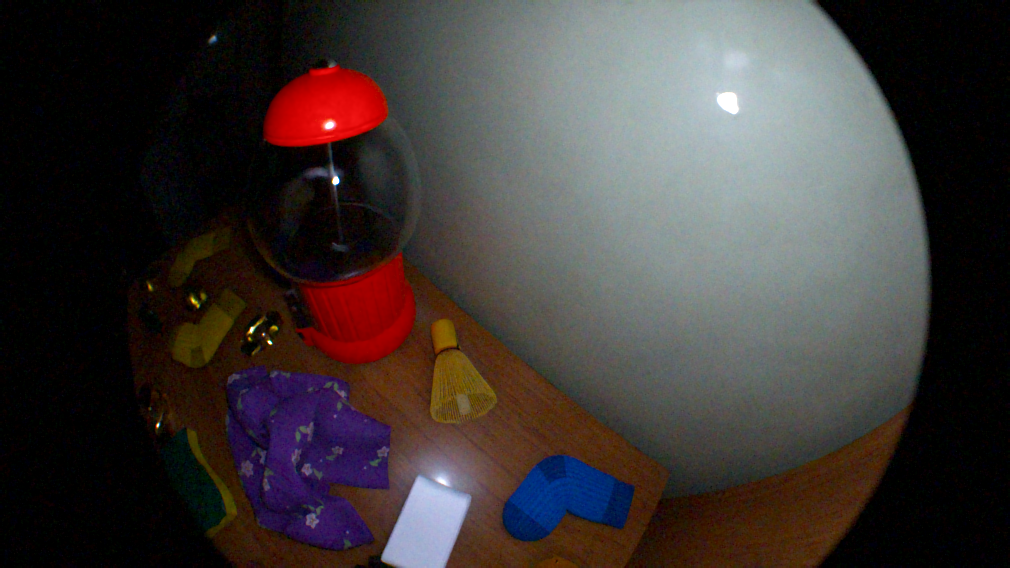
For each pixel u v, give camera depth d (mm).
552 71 167
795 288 141
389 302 262
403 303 300
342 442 208
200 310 229
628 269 219
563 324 297
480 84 203
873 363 107
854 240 99
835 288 119
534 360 365
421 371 302
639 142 164
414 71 231
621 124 164
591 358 299
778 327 160
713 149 138
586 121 176
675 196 168
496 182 251
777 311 156
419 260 410
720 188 147
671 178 164
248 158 1439
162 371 156
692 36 106
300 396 203
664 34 115
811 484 137
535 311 313
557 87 173
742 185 137
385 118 159
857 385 121
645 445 325
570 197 217
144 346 150
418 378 296
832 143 86
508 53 175
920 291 62
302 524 137
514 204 253
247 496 145
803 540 97
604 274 235
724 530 196
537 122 197
